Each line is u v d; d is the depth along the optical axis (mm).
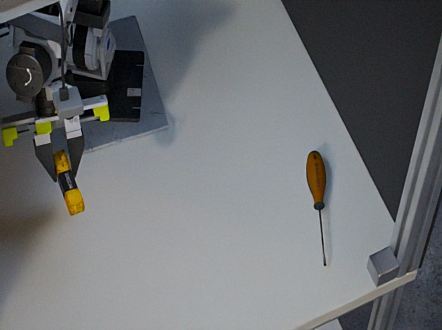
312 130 2101
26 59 1673
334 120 2112
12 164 2057
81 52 1976
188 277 1964
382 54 1854
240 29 2201
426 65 1714
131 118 2083
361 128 2035
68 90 1660
